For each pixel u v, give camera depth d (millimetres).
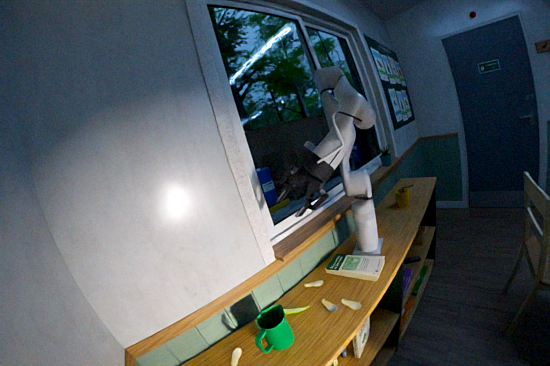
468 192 1719
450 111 1642
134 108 422
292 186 556
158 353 406
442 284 1102
